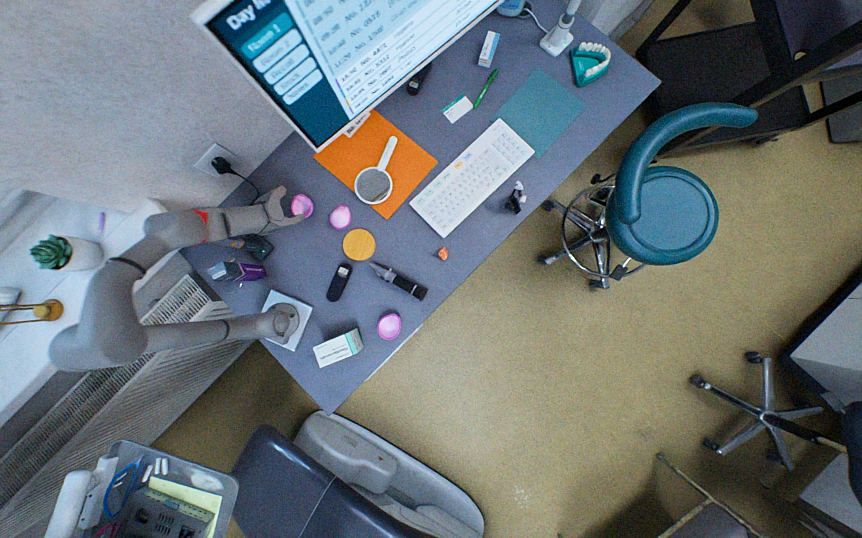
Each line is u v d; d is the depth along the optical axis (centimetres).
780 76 91.2
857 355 117.8
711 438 144.8
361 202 86.7
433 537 113.6
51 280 70.5
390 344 83.3
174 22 50.9
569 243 155.5
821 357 126.5
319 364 76.5
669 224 98.2
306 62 43.7
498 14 88.1
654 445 146.2
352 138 87.6
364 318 84.3
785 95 135.1
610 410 148.6
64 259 62.7
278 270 86.8
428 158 85.8
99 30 45.1
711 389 136.8
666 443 145.9
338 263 85.9
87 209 71.2
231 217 62.0
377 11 44.6
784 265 148.2
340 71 49.2
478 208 84.4
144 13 47.3
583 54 83.5
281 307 82.7
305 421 146.7
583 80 82.9
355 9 42.0
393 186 85.8
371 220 86.1
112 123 54.9
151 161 65.3
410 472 148.6
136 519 72.8
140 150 61.9
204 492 72.3
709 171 153.7
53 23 41.4
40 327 69.8
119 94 52.5
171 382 117.1
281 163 89.1
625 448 146.9
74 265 64.4
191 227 52.1
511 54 87.0
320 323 85.0
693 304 149.6
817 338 133.2
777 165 151.8
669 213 98.5
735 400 134.4
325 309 85.2
